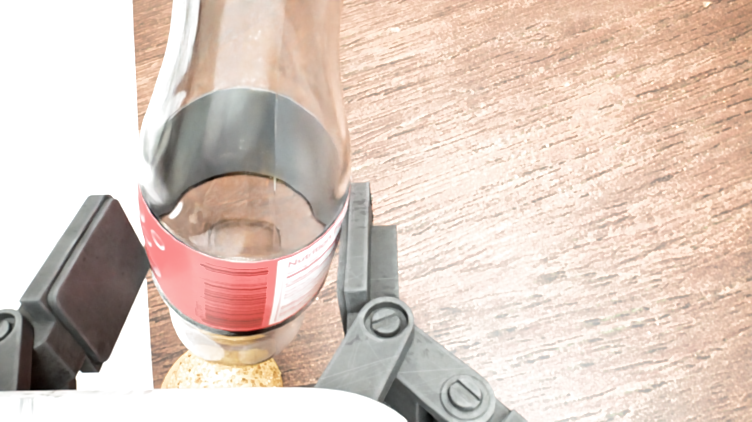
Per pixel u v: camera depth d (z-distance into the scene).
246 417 0.075
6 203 0.398
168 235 0.107
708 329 0.297
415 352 0.104
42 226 0.384
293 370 0.313
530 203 0.346
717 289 0.307
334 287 0.335
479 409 0.094
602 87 0.383
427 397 0.097
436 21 0.432
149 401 0.078
